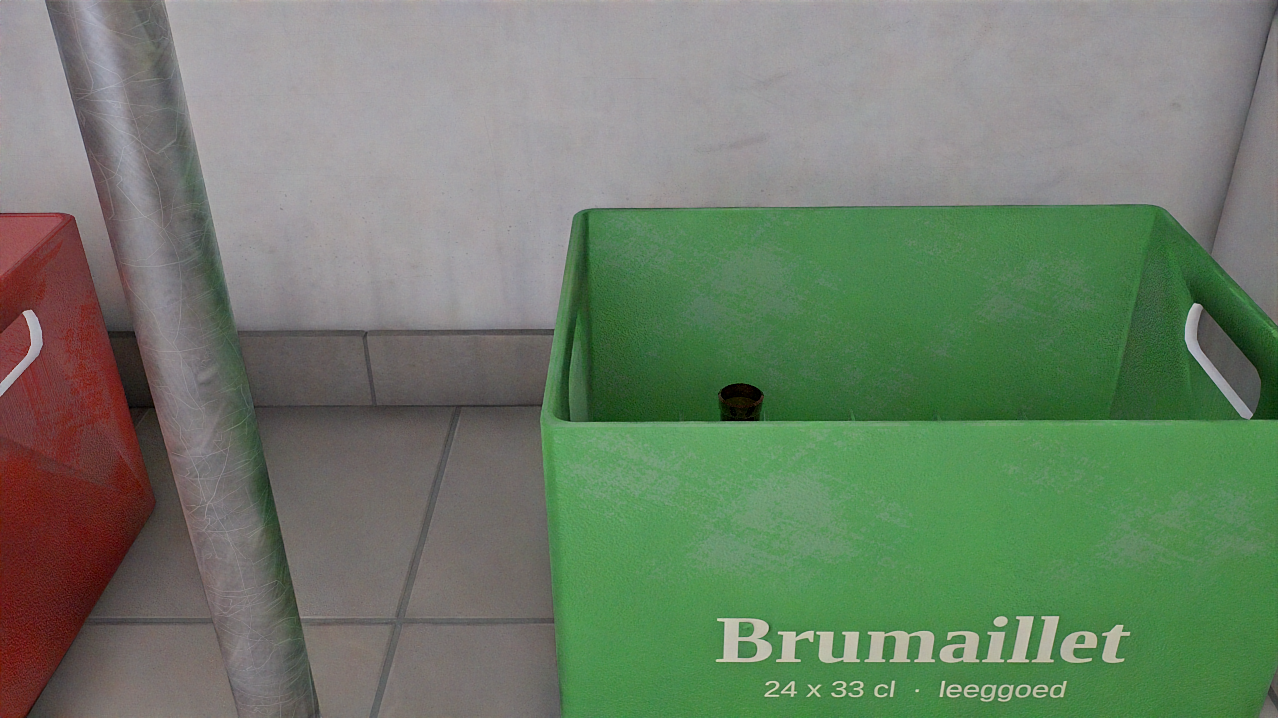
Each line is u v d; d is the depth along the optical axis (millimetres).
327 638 830
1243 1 902
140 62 420
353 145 975
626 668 669
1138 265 837
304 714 597
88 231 1020
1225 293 714
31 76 949
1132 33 916
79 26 408
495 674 798
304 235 1018
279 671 573
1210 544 615
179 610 858
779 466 594
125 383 1086
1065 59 927
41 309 786
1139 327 843
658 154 974
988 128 958
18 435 757
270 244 1023
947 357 879
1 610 737
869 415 907
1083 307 855
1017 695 674
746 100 949
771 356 881
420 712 769
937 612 643
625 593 640
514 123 963
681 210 823
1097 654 657
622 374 892
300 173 988
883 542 618
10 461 748
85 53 413
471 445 1038
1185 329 769
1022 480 596
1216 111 947
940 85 940
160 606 862
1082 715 682
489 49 931
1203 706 676
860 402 901
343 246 1023
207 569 539
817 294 853
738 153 972
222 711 773
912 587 634
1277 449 583
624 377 893
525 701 776
